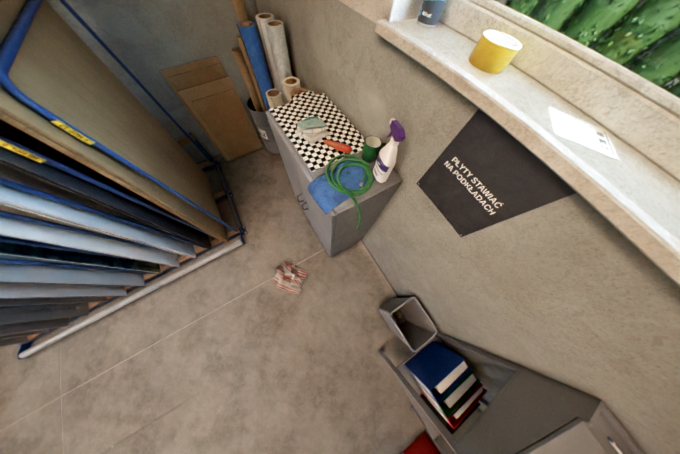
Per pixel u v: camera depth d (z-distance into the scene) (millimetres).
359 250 1687
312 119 827
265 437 1117
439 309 982
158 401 1147
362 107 734
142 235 1018
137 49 1030
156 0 916
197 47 1179
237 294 1472
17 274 730
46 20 593
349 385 1269
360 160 739
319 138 791
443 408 793
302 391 1237
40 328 1076
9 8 471
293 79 1086
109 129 695
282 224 1743
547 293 417
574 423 391
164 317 1360
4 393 1080
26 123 406
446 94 416
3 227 567
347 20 556
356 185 713
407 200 786
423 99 477
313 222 1389
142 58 1074
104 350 1236
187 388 1191
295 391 1235
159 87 1245
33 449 987
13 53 417
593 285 326
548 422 423
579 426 384
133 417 1100
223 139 1783
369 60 569
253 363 1286
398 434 1163
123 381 1173
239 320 1396
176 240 1333
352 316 1463
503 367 657
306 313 1452
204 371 1241
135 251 1092
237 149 1950
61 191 679
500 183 405
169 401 1153
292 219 1770
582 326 374
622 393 353
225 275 1525
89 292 1098
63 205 665
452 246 663
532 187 350
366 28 511
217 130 1685
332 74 797
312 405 1207
